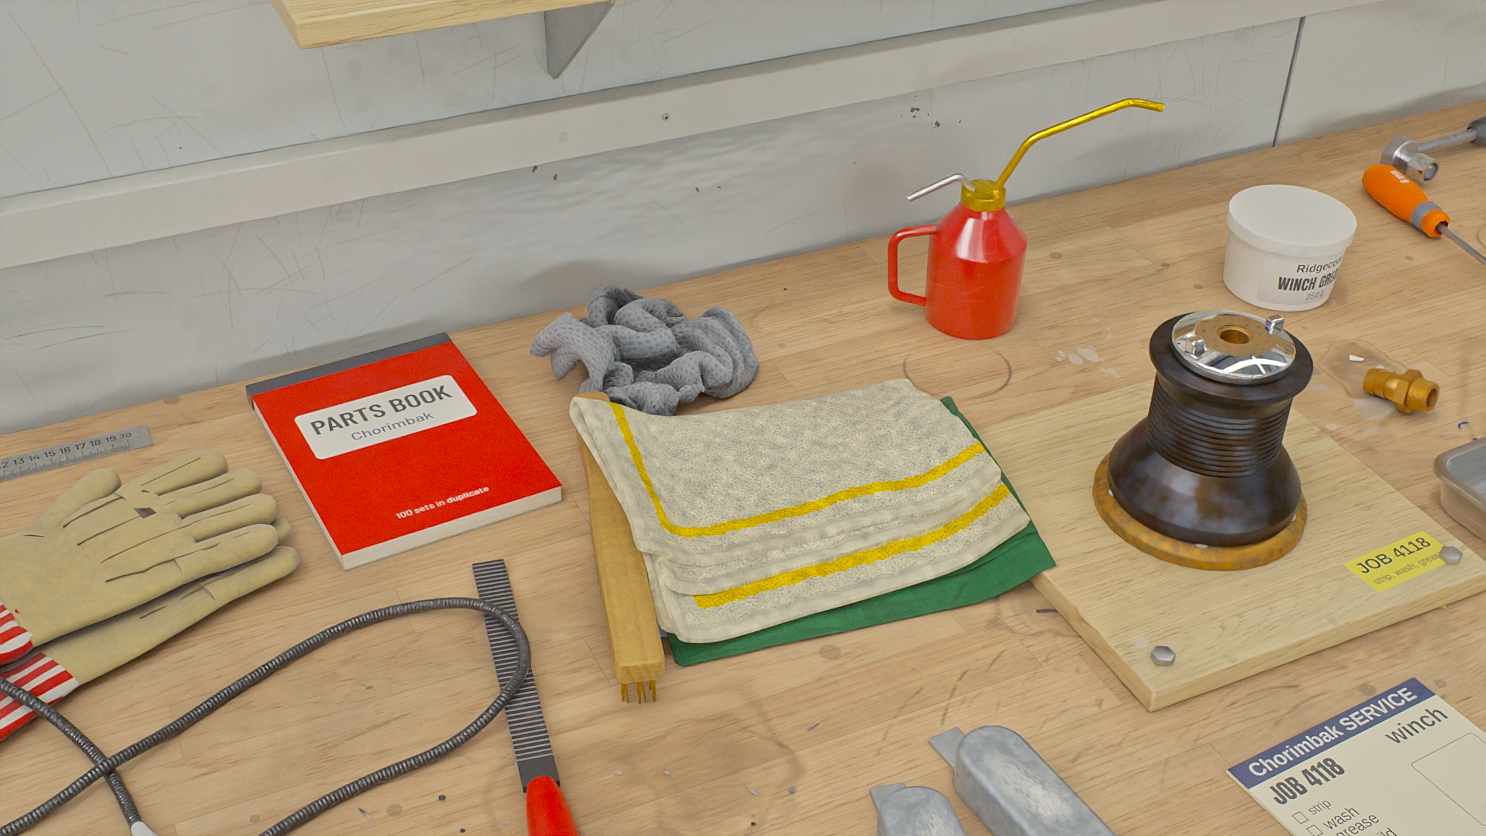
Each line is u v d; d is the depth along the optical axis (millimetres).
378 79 1165
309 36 970
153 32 1081
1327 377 1259
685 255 1359
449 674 991
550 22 1182
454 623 1027
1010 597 1055
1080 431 1167
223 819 901
